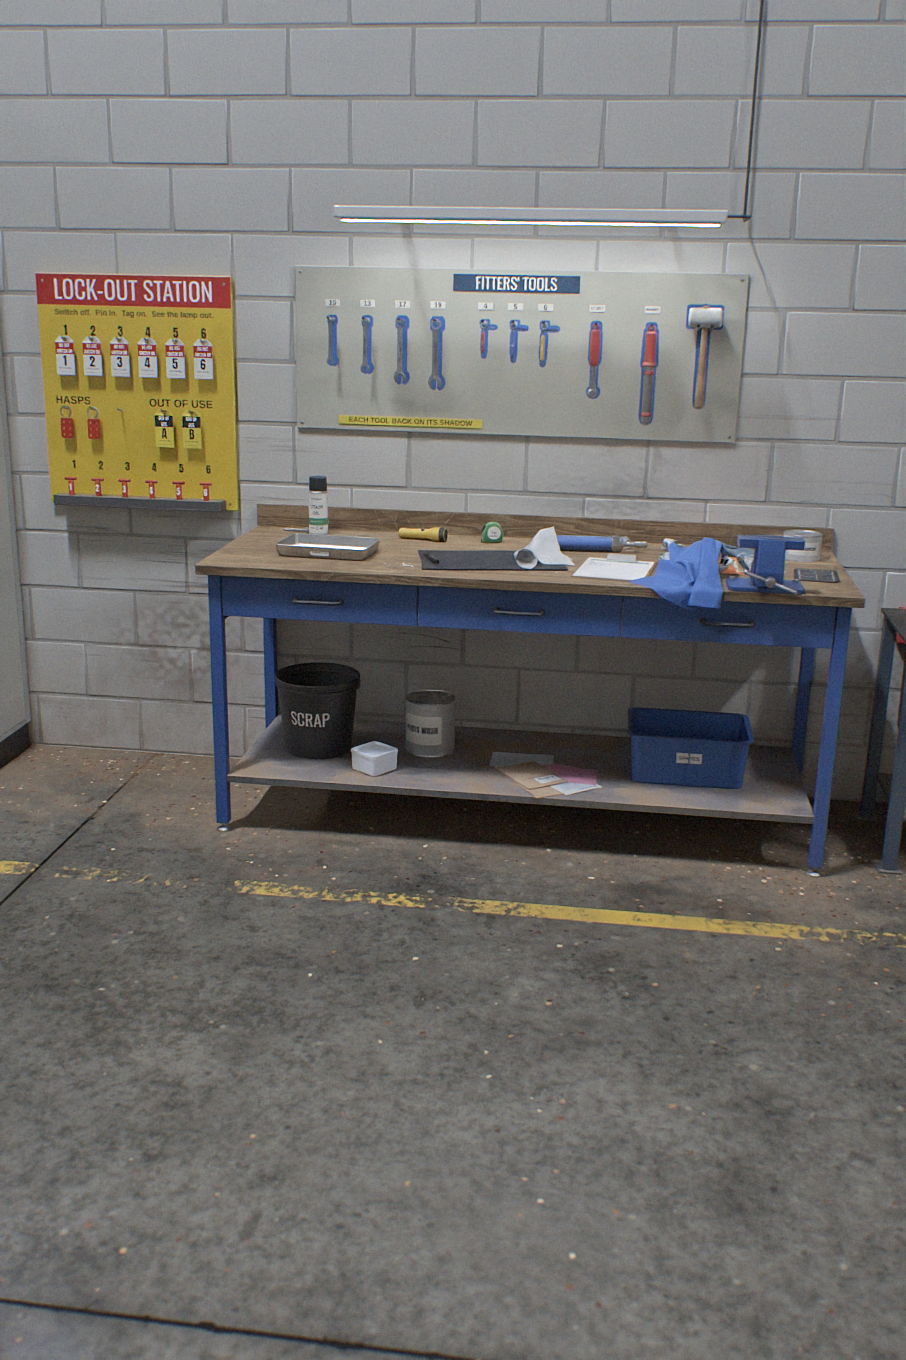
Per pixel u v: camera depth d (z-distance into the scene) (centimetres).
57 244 443.4
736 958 349.8
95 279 442.7
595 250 419.6
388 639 467.6
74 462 462.6
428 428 442.6
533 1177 262.0
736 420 427.6
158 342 445.9
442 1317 225.9
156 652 481.9
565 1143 272.6
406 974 338.2
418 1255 240.3
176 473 458.5
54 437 461.0
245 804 446.3
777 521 436.2
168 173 431.5
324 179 424.9
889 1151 272.2
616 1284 234.2
